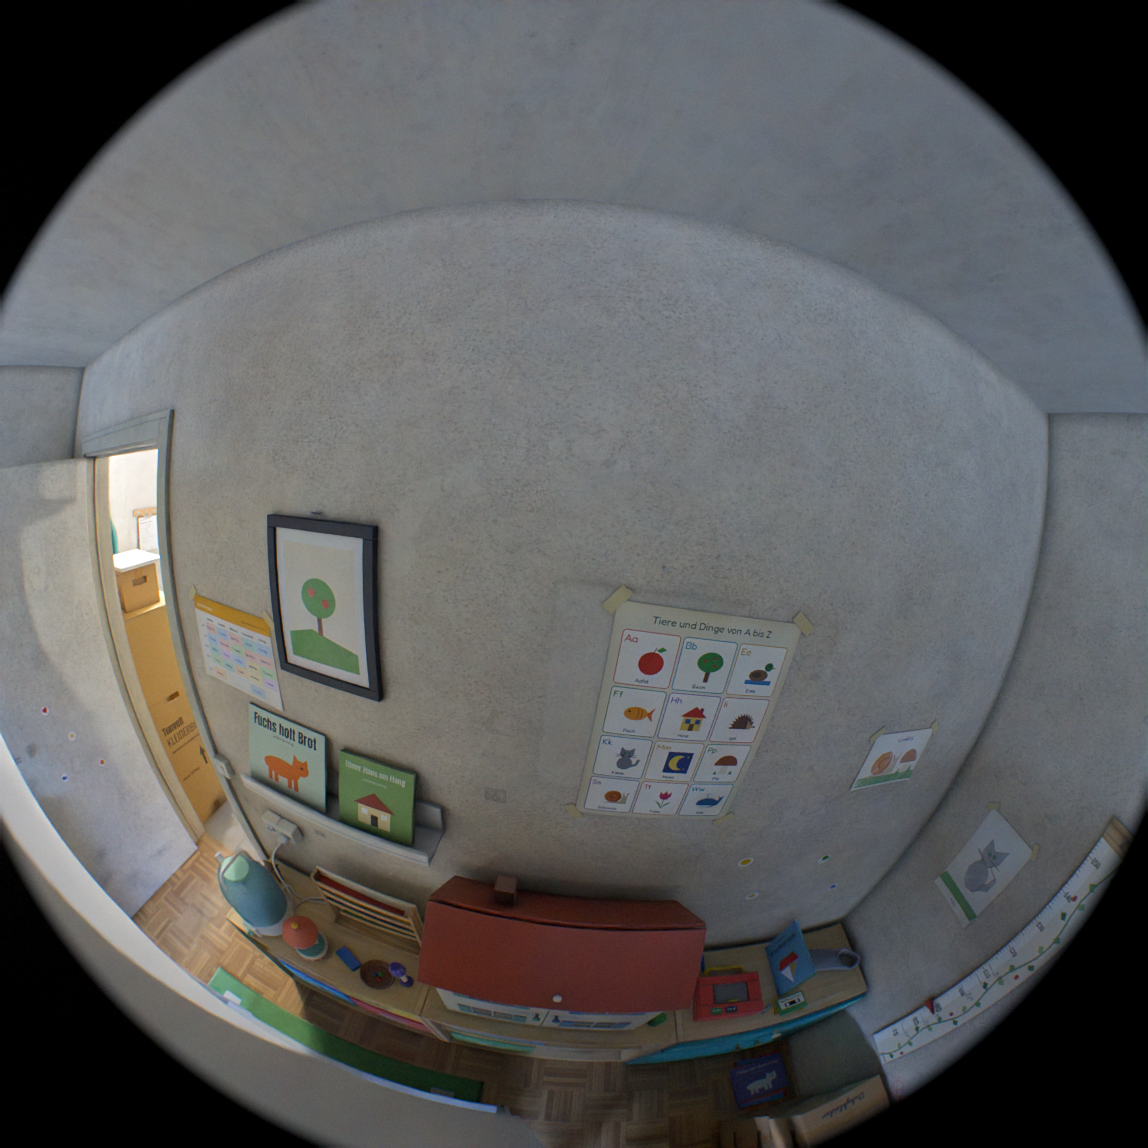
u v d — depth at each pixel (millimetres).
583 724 579
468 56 119
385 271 444
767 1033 421
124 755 716
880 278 366
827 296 404
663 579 521
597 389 472
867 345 414
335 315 463
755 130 189
